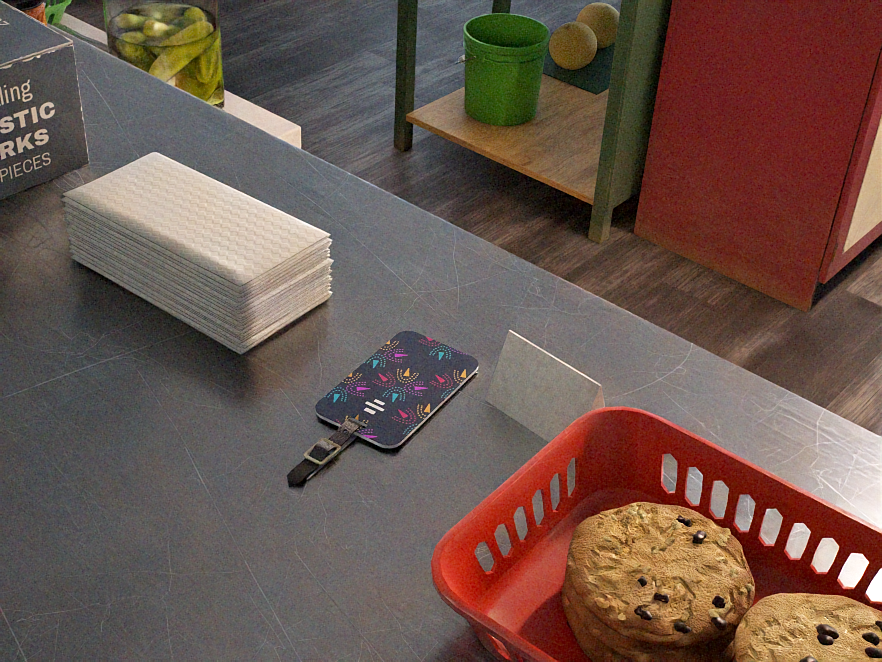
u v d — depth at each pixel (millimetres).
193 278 782
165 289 810
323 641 610
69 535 658
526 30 3519
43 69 900
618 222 3330
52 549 649
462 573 611
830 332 2973
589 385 712
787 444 742
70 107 932
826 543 678
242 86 3876
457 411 753
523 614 626
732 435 747
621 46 2924
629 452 690
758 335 2950
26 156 922
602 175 3133
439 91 3911
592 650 601
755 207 2997
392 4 4453
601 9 3843
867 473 725
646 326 831
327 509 682
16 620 611
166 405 745
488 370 786
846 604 582
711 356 808
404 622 621
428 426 741
